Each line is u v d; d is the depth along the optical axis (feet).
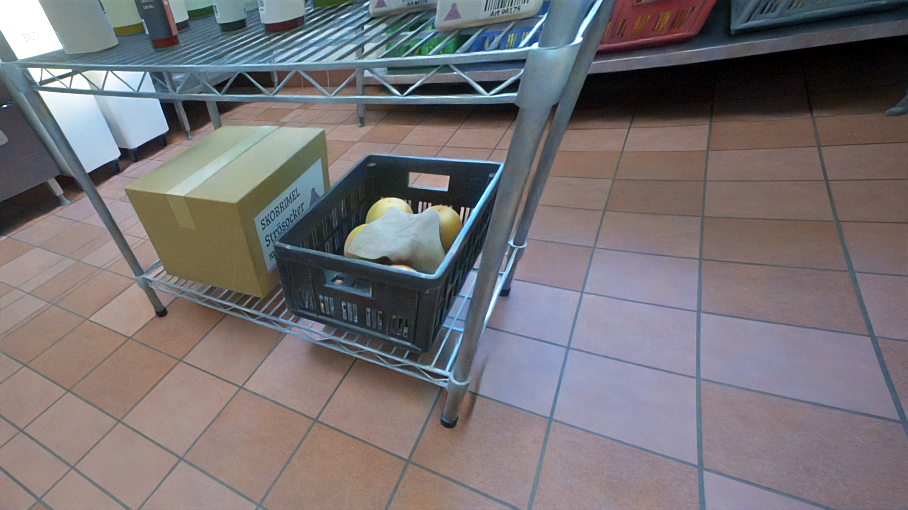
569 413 2.293
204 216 2.380
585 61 1.944
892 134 3.647
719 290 2.771
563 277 3.090
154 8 1.723
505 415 2.342
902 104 3.782
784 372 2.302
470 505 2.020
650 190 3.710
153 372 3.023
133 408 2.806
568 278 3.074
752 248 2.998
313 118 6.682
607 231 3.400
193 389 2.844
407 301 1.930
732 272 2.867
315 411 2.559
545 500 1.987
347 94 7.317
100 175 6.218
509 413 2.347
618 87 5.434
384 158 2.732
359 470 2.238
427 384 2.578
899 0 3.621
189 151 2.866
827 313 2.531
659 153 4.123
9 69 2.128
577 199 3.805
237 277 2.676
